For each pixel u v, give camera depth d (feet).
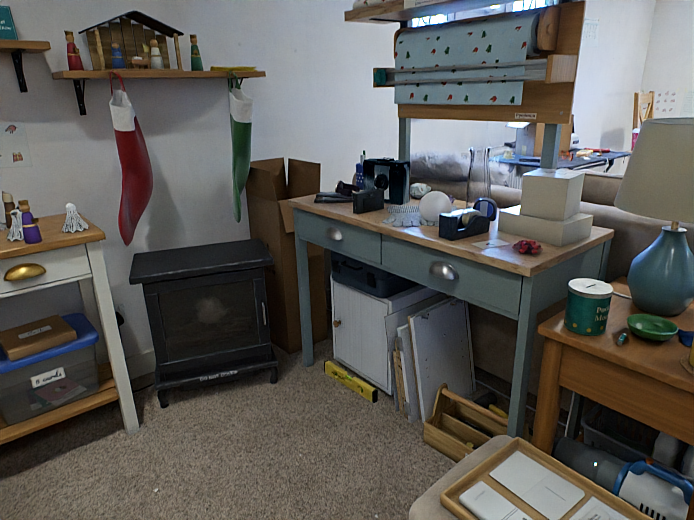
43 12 5.104
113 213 6.036
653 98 13.992
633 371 3.211
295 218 6.101
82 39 5.381
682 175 3.197
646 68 14.858
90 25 5.397
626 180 3.571
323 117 7.710
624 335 3.374
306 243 6.266
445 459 5.092
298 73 7.224
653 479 3.624
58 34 5.232
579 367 3.508
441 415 5.448
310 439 5.434
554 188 4.013
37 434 5.650
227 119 6.688
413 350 5.499
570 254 3.952
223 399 6.181
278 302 7.049
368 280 5.690
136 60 5.403
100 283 4.954
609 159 8.820
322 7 7.211
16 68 5.061
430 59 4.995
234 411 5.944
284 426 5.655
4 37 4.780
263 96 6.951
